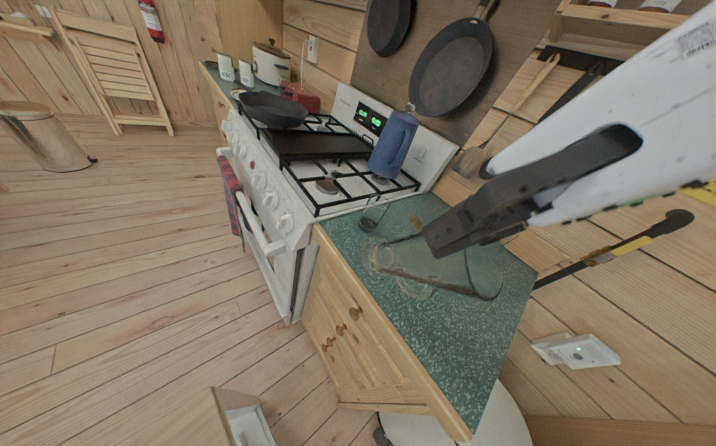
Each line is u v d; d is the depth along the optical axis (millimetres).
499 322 402
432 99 675
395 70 781
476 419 267
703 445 410
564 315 574
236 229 927
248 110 675
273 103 838
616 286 480
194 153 1960
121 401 734
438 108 665
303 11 1135
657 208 407
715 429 417
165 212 1374
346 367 657
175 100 2066
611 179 70
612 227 460
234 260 1268
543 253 559
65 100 1675
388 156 617
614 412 546
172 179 1619
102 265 1032
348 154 735
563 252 531
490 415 543
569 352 538
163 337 898
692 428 439
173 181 1606
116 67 1656
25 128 1149
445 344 333
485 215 92
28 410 664
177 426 220
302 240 485
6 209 1090
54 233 1074
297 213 472
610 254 433
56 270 960
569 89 433
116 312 913
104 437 669
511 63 517
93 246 1085
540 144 85
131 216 1278
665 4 316
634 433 497
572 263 531
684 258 398
